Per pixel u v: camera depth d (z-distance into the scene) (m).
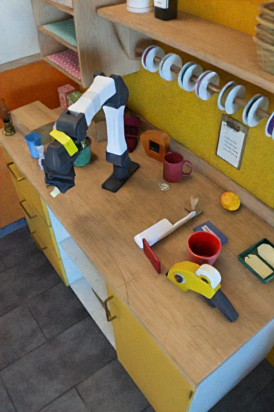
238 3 0.967
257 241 1.192
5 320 1.947
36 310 1.995
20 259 2.258
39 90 1.952
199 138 1.393
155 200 1.342
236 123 1.180
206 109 1.284
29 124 1.565
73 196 1.362
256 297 1.037
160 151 1.471
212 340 0.944
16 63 1.772
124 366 1.640
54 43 1.609
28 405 1.622
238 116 1.170
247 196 1.280
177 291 1.057
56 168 0.969
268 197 1.220
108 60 1.383
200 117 1.332
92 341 1.862
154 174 1.452
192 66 1.097
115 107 1.158
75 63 1.519
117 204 1.328
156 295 1.048
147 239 1.146
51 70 1.926
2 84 1.798
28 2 1.634
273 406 1.604
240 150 1.221
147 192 1.374
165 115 1.513
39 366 1.761
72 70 1.464
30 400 1.639
